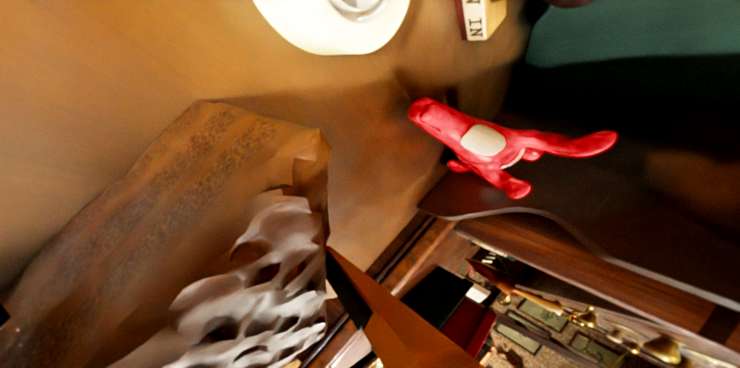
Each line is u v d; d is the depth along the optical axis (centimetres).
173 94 6.7
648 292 19.7
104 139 6.3
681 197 17.6
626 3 16.2
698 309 18.2
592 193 20.0
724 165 17.4
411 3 10.6
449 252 39.9
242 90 7.9
